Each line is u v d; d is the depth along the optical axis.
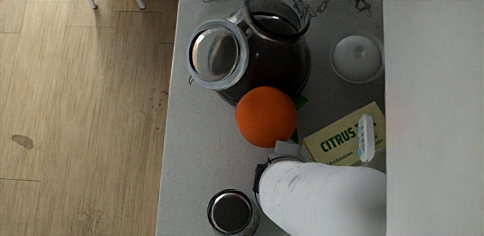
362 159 0.754
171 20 1.929
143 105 1.846
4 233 1.748
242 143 0.896
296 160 0.672
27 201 1.774
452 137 0.193
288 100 0.803
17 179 1.797
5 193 1.785
